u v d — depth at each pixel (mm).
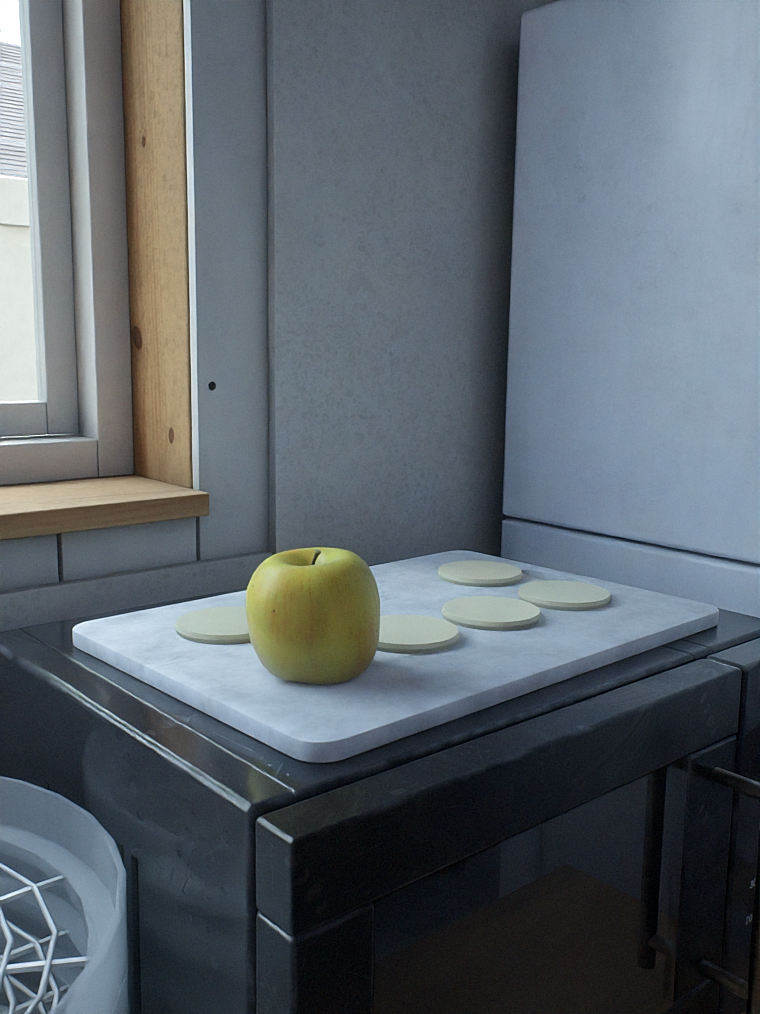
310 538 906
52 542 760
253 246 840
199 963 473
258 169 833
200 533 844
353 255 895
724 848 640
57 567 765
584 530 944
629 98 860
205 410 831
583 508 940
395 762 480
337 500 921
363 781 458
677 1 818
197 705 536
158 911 501
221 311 828
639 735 558
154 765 489
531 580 789
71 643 648
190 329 822
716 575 841
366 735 484
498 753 491
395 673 566
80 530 753
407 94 910
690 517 854
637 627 665
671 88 829
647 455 881
